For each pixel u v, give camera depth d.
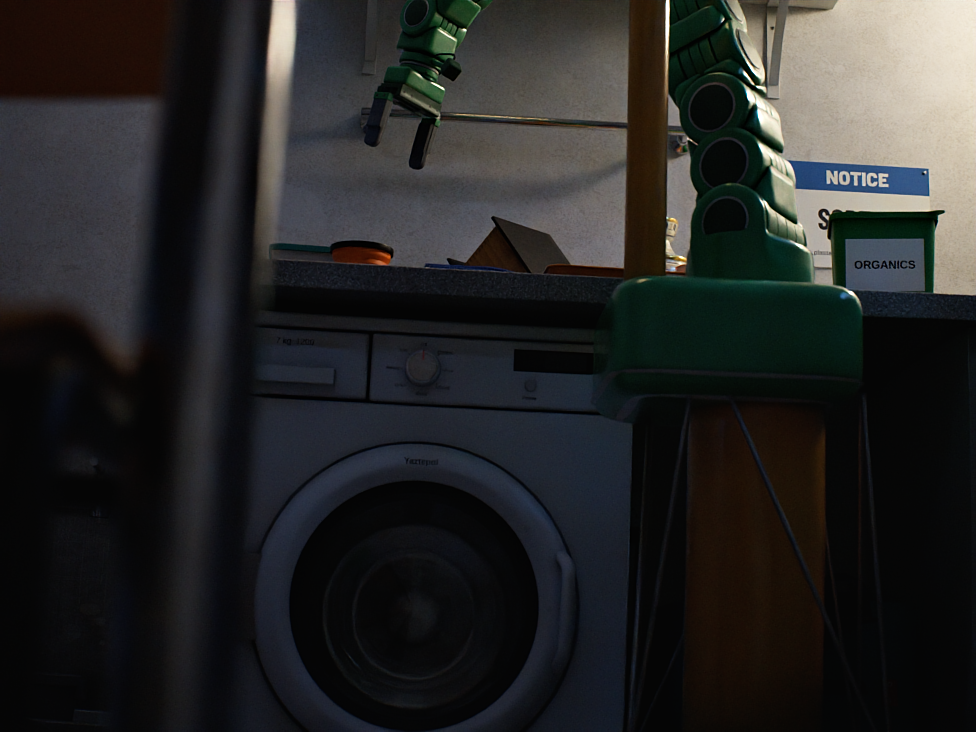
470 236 3.041
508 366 2.408
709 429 1.999
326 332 2.407
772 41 3.187
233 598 0.486
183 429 0.488
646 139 2.076
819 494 1.984
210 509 0.485
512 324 2.433
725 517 1.952
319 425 2.370
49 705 2.412
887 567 2.771
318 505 2.290
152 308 0.503
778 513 1.899
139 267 2.986
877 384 2.909
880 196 3.110
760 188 2.130
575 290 2.379
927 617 2.523
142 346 0.501
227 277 0.505
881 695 2.385
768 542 1.930
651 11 2.126
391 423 2.377
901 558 2.693
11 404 0.439
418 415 2.383
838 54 3.191
